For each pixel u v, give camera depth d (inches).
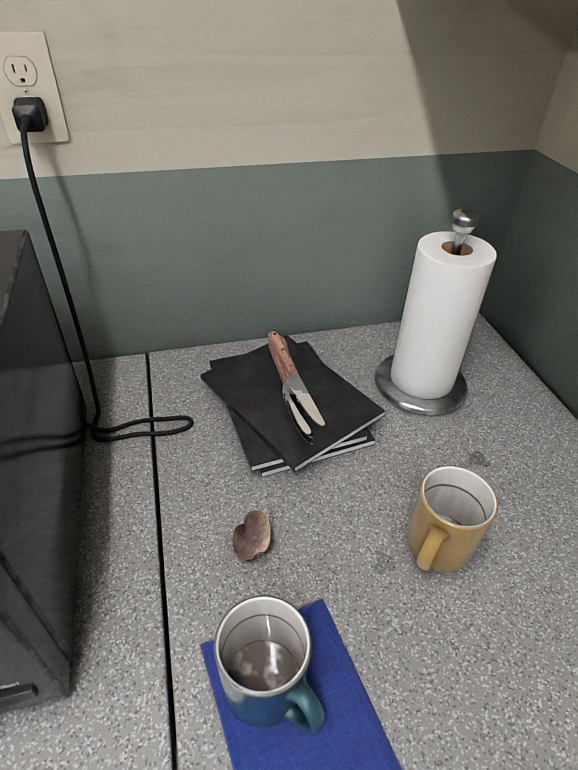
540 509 25.62
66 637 18.97
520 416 30.49
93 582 22.16
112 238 29.13
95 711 18.57
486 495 22.12
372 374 32.96
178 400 30.67
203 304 33.46
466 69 27.67
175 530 24.15
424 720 18.66
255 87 25.80
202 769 17.40
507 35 27.03
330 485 26.35
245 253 31.76
